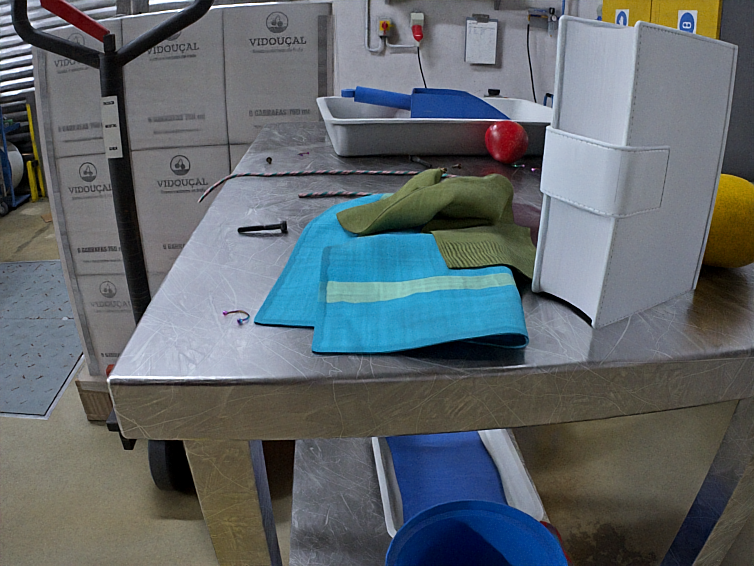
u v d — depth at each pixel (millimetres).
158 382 248
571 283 315
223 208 484
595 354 272
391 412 265
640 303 311
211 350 272
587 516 1170
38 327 1898
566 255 314
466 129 665
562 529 1140
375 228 399
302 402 258
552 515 1180
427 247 354
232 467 306
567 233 309
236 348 275
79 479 1223
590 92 271
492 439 1062
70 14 698
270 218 458
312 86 1142
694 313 313
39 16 3079
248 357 267
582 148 267
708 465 1287
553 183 292
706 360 273
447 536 689
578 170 273
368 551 824
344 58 3533
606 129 268
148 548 1059
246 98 1138
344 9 3387
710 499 404
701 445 1362
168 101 1123
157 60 1079
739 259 349
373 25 3451
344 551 822
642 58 234
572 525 1148
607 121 266
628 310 307
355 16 3415
